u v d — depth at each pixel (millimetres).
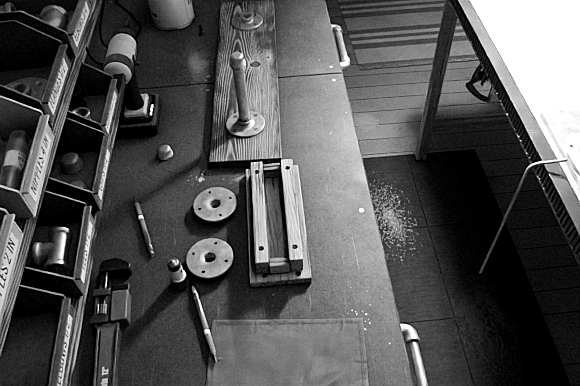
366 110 2440
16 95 572
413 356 884
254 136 1071
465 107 2433
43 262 666
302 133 1099
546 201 2070
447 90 2513
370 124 2380
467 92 2500
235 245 927
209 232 947
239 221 960
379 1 3023
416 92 2510
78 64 706
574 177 1027
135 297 868
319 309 844
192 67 1255
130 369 790
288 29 1341
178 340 818
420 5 2985
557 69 1248
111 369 774
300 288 869
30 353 600
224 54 1251
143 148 1087
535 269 1877
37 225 716
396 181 2156
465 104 2446
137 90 1057
